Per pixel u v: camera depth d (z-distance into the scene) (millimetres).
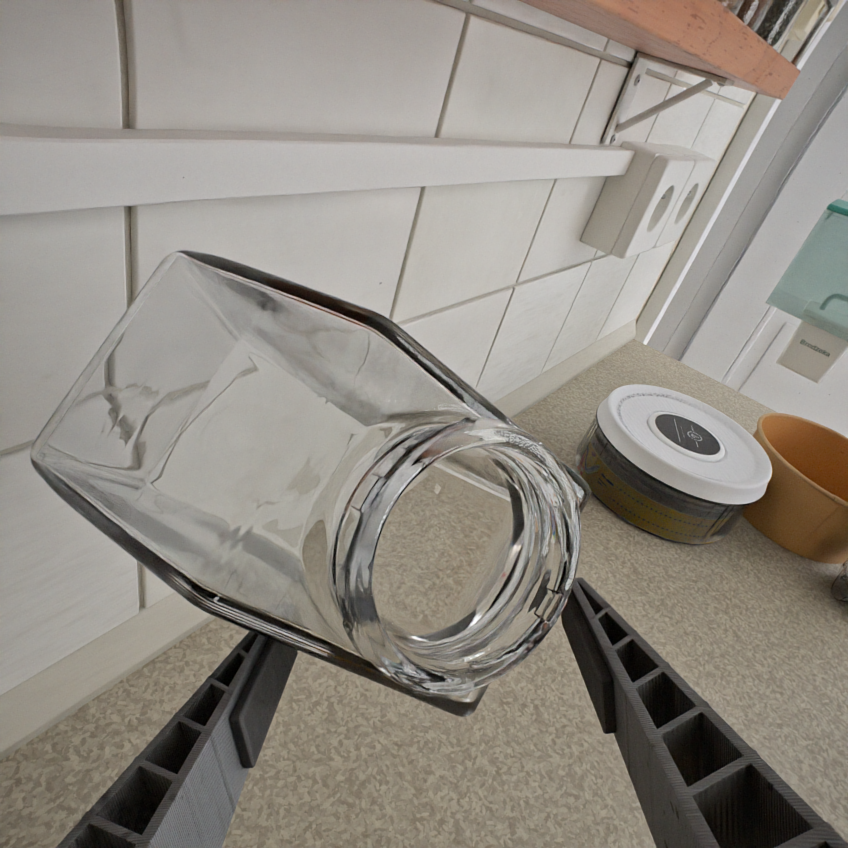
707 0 233
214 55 173
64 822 248
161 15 156
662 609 438
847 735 389
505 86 295
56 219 165
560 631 397
